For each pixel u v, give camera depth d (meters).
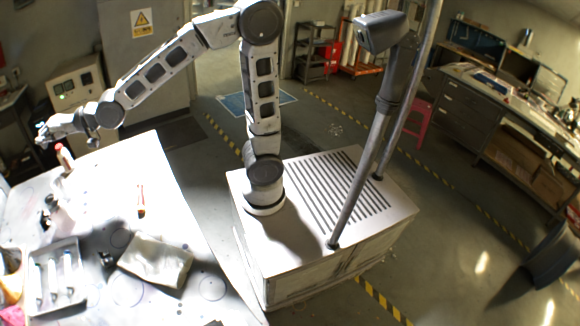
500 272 1.227
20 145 1.430
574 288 0.875
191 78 2.635
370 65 4.287
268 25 0.490
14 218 0.367
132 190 0.571
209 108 2.682
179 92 2.311
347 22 3.712
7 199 0.412
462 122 2.249
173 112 2.421
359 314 1.092
